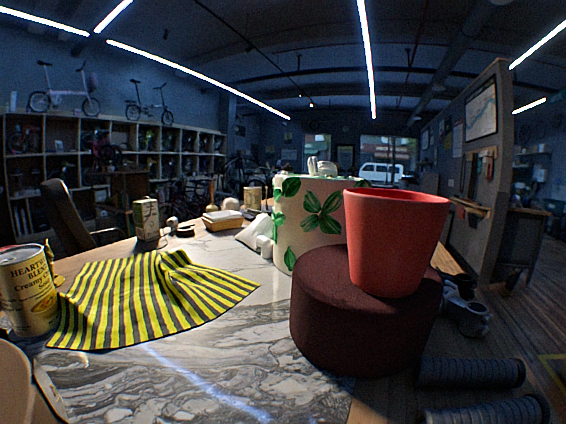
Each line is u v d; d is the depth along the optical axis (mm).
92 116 2963
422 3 2275
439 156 3772
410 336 174
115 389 137
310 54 4701
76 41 2391
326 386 180
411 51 3847
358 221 189
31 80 1908
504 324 1143
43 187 582
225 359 210
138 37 3222
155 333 229
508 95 1391
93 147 2347
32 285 159
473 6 1441
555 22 1388
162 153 4714
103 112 3403
